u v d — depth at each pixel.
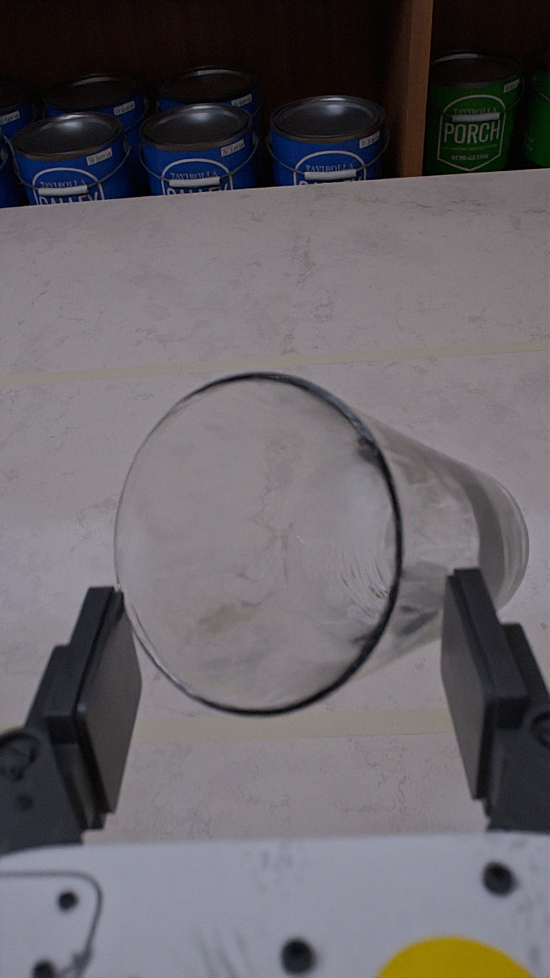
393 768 0.378
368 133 1.065
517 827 0.110
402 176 1.080
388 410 0.567
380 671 0.416
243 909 0.094
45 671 0.155
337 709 0.403
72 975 0.088
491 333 0.625
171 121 1.157
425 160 1.283
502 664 0.135
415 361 0.606
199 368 0.620
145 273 0.733
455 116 1.195
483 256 0.710
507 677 0.133
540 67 1.203
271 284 0.702
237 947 0.089
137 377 0.618
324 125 1.100
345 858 0.100
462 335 0.626
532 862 0.098
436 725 0.392
